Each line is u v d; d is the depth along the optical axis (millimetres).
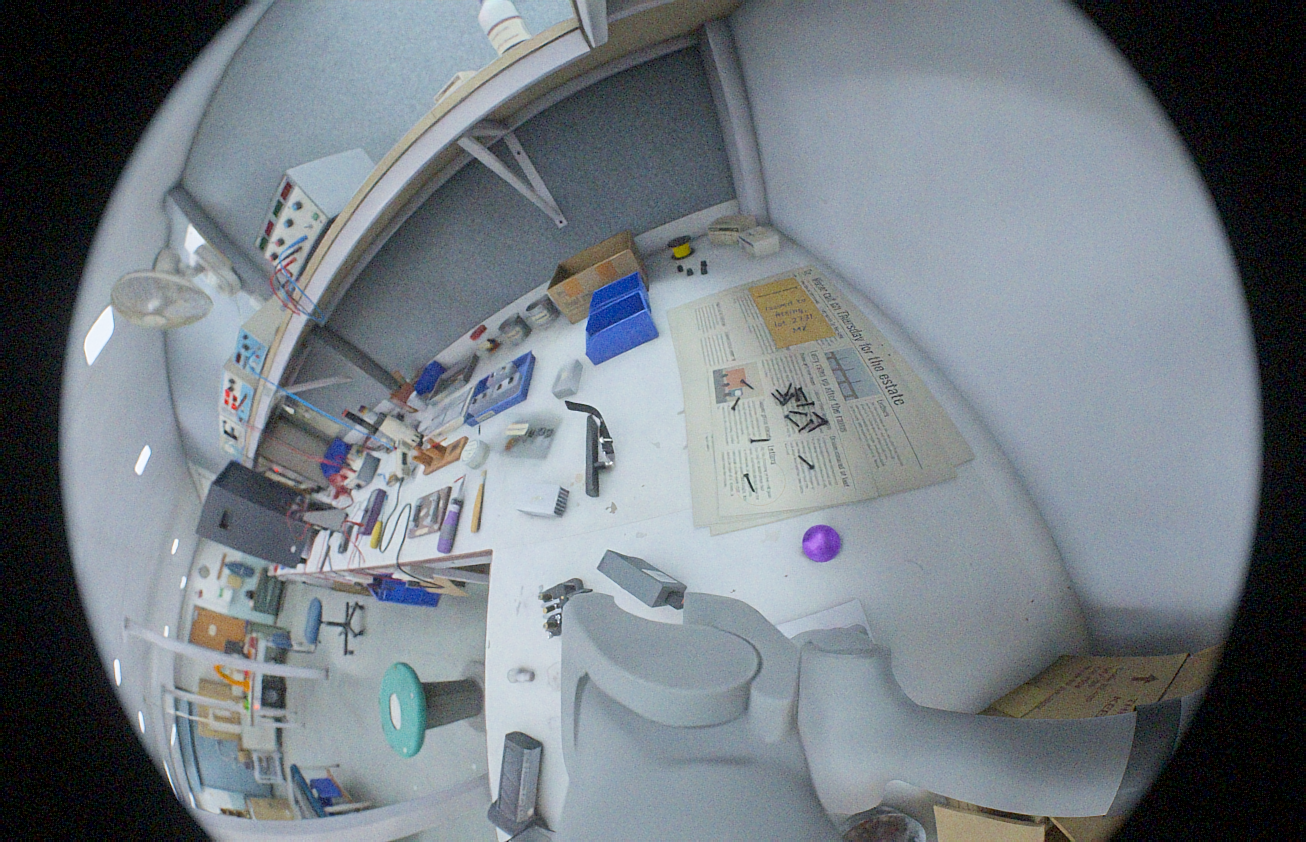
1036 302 142
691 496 376
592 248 748
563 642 96
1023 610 152
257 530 672
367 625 1615
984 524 214
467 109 252
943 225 214
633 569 262
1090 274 76
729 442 389
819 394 373
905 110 162
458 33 229
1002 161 104
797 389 390
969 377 268
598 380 583
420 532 550
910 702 97
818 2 120
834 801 83
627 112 493
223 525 519
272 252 272
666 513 376
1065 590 132
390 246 621
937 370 321
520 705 293
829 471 316
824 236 483
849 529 280
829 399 363
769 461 353
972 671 153
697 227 788
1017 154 86
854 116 234
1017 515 197
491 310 920
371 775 836
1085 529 120
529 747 239
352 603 1852
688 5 195
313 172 231
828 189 390
